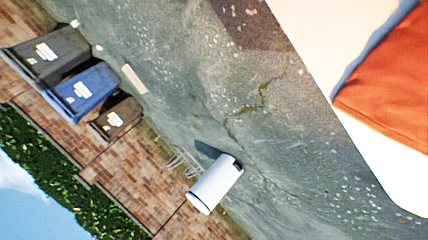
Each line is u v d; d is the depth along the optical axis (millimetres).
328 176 1648
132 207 4193
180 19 1581
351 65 283
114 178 4098
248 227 4597
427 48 220
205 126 2569
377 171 370
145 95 3300
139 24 2017
